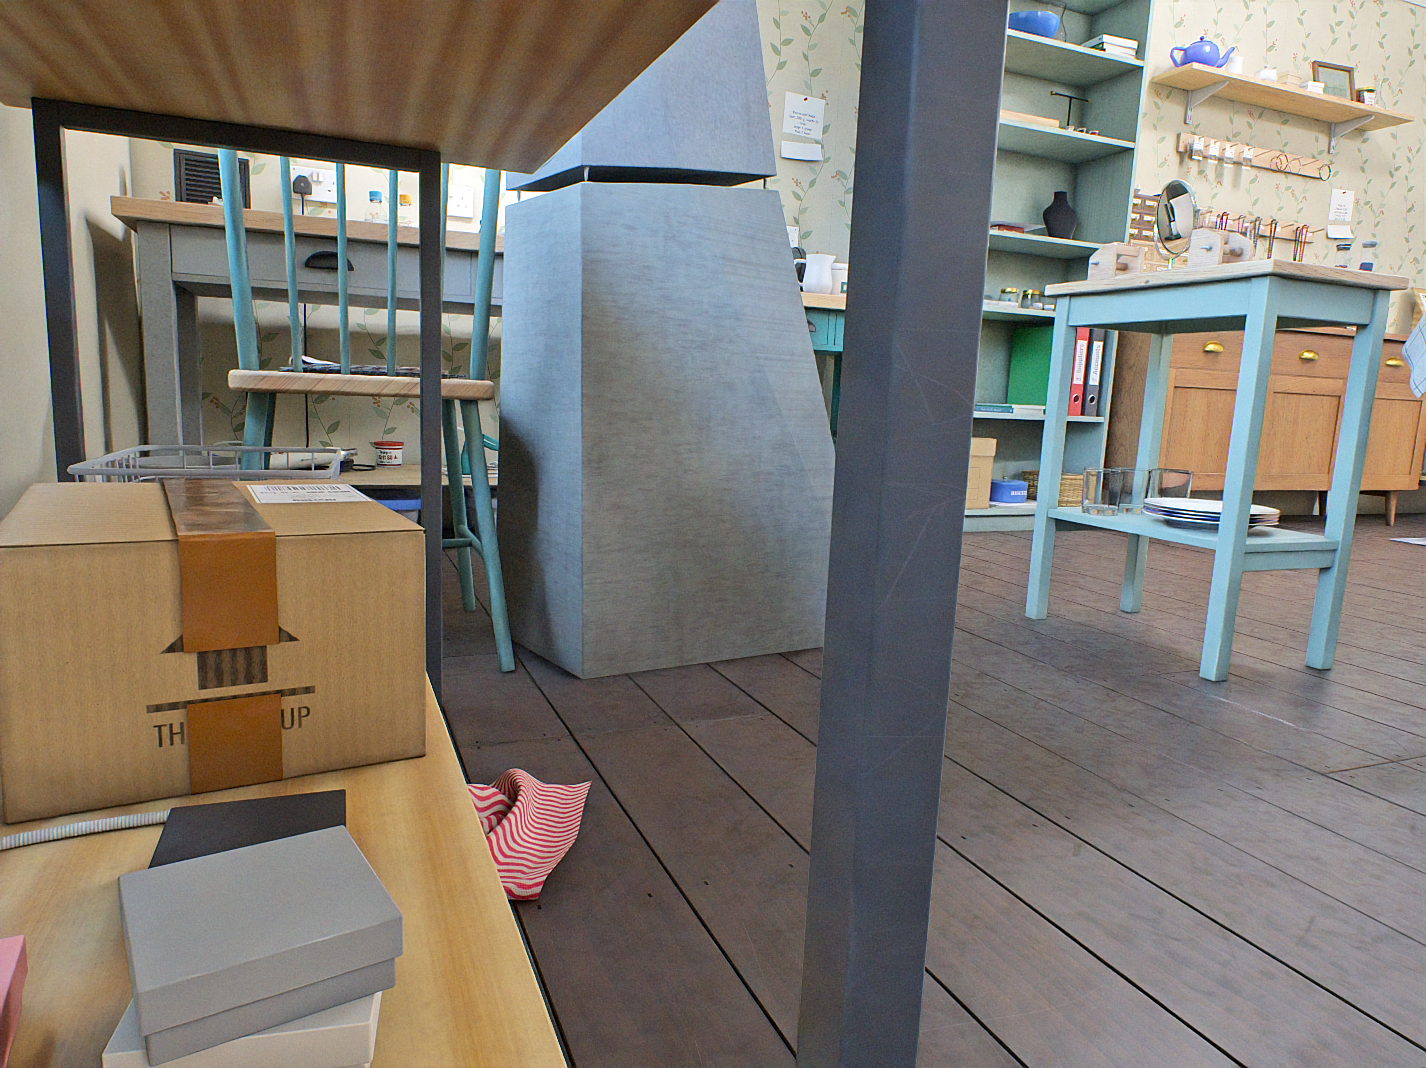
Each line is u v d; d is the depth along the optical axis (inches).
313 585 21.62
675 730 49.75
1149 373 80.42
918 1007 9.89
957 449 8.90
